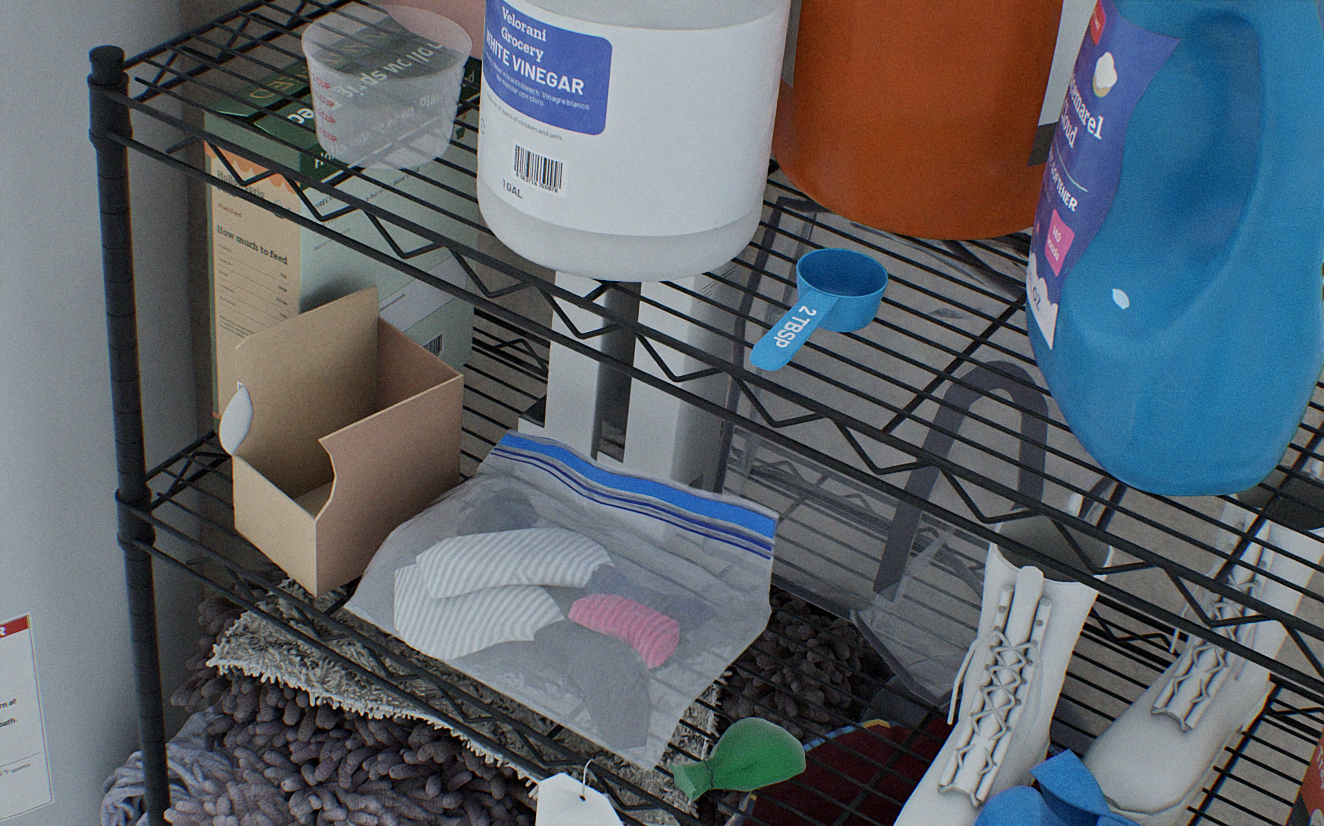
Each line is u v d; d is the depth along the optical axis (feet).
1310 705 4.810
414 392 4.610
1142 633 4.995
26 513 5.005
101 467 5.142
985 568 3.958
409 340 4.549
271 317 4.575
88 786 5.641
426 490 4.554
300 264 4.445
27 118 4.455
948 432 3.364
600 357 3.613
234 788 5.161
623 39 3.320
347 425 4.710
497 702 5.223
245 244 4.513
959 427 4.062
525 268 5.593
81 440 5.037
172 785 5.358
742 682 5.115
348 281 4.622
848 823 4.755
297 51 5.703
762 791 4.428
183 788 5.336
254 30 5.760
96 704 5.516
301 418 4.588
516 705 5.250
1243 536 3.218
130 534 4.695
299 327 4.440
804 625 5.120
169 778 5.368
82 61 4.519
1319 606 4.675
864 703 4.357
